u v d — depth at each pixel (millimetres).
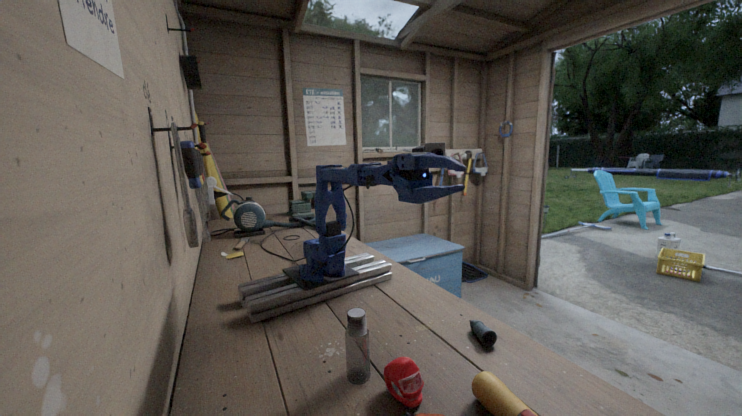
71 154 197
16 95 147
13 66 147
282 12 1834
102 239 232
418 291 677
